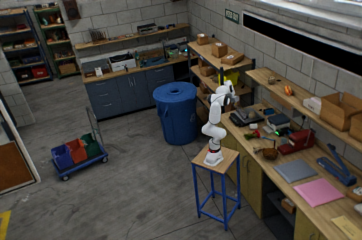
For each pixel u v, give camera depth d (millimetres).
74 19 5214
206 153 3293
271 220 3408
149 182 4268
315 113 2752
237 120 3660
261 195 3266
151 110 5981
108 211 3919
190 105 4581
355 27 2344
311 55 2852
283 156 3091
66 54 7682
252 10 3646
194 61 6054
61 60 7639
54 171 4733
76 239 3631
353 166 2798
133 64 5591
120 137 5303
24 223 3945
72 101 6713
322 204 2560
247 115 3711
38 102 6853
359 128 2325
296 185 2754
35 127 5935
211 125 3001
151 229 3608
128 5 5542
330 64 2672
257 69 3678
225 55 4064
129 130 5459
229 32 4430
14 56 7713
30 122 6038
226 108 4347
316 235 2467
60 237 3686
